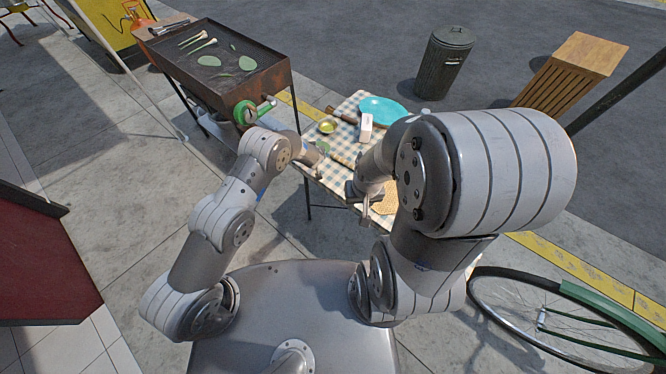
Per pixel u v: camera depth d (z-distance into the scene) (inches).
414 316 14.56
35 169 76.85
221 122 68.60
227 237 14.78
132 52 117.88
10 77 107.12
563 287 31.53
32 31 132.69
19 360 48.64
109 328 51.55
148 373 47.10
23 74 108.33
